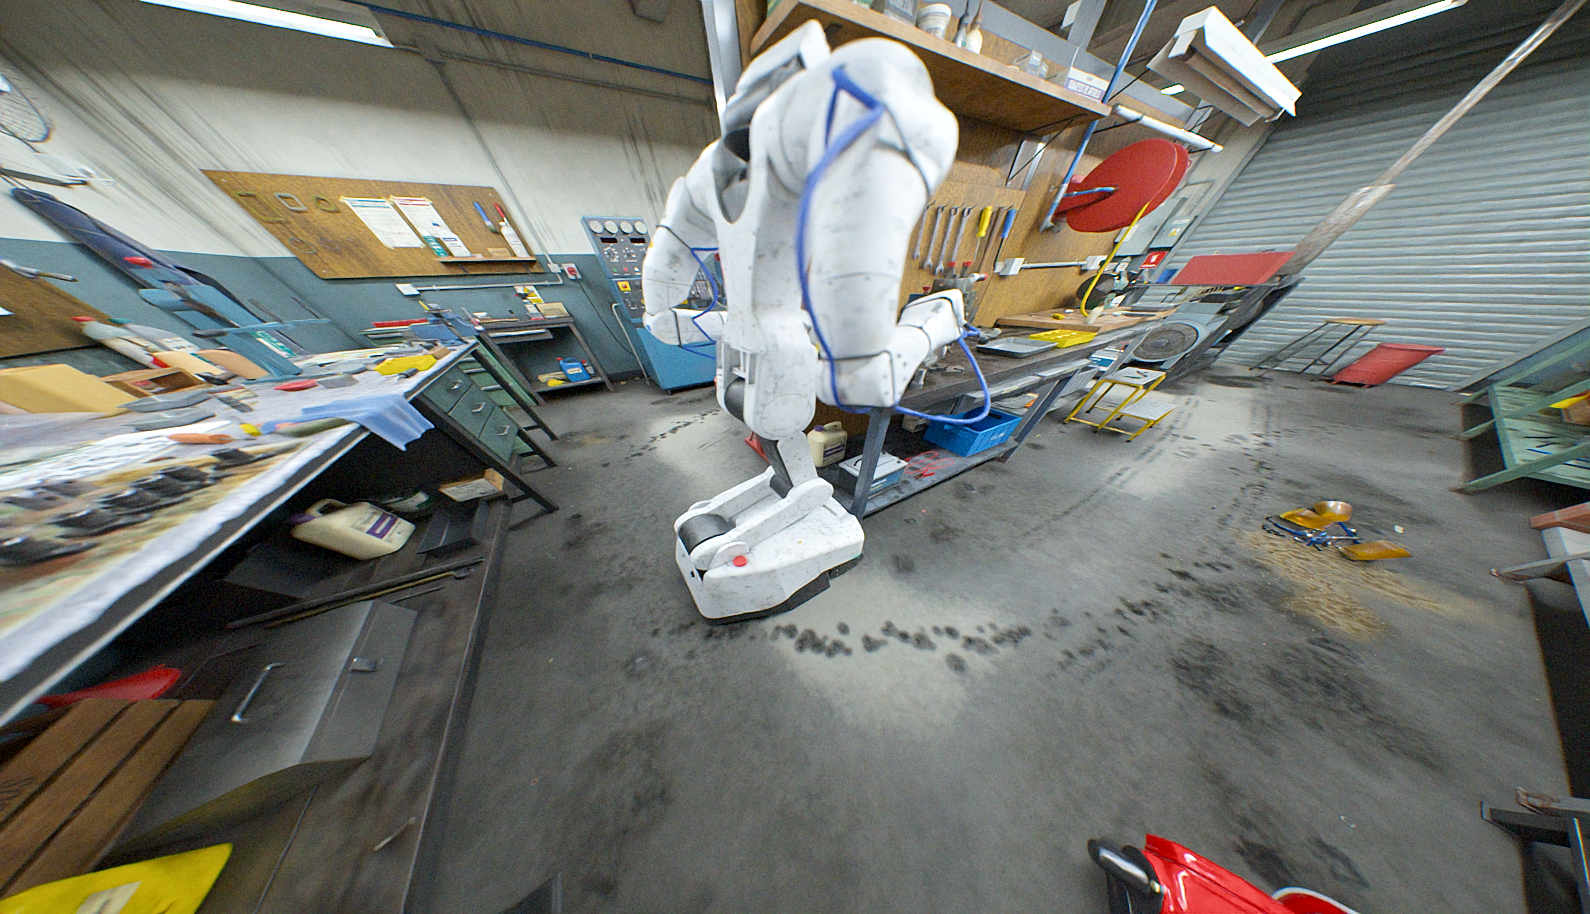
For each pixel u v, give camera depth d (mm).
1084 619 985
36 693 258
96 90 1414
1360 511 1349
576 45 1927
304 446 588
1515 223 2050
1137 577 1108
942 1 712
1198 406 2348
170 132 1544
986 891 564
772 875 587
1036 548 1236
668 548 1302
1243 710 775
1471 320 2276
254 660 680
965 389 873
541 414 2669
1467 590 1024
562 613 1064
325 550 1087
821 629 986
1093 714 778
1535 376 2222
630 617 1043
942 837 619
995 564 1177
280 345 1330
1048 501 1475
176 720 650
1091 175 1232
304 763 548
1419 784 658
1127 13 2171
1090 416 2262
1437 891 548
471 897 577
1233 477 1586
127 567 342
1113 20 2226
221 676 774
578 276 2644
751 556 861
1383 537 1224
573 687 869
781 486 916
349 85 1677
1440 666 841
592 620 1038
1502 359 2252
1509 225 2065
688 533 861
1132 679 840
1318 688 808
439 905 571
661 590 1129
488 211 2174
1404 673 830
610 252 2157
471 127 1935
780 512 860
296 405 807
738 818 650
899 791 675
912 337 394
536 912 534
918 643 939
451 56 1751
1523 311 2137
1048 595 1060
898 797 668
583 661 928
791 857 604
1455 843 591
